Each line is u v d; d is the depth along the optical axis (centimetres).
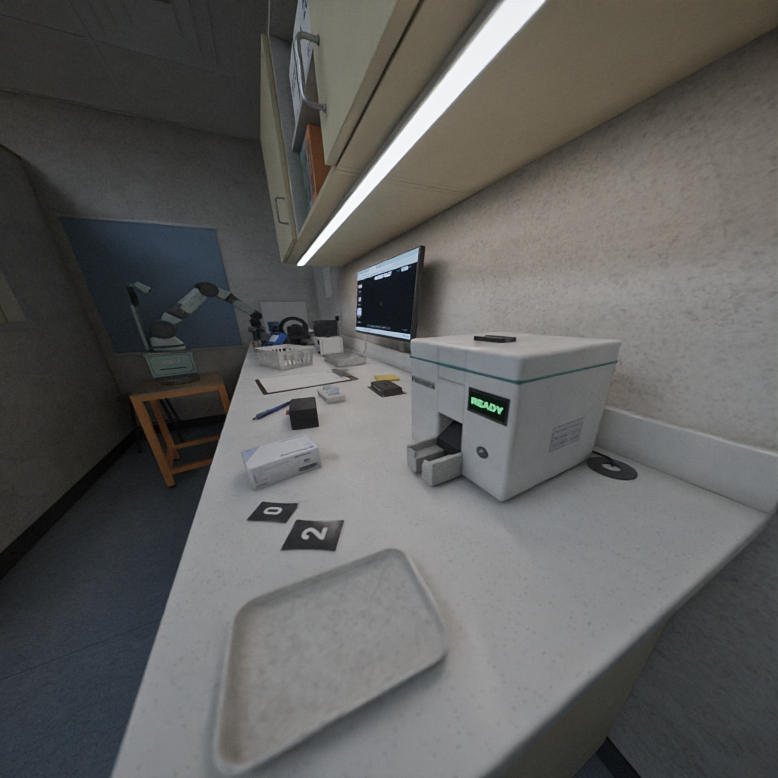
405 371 110.0
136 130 179.4
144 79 150.2
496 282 63.4
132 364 216.4
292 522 32.6
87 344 190.2
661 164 35.6
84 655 82.8
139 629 89.3
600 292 44.7
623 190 39.6
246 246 223.3
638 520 31.6
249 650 20.1
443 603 23.2
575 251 46.9
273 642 20.5
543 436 33.8
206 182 201.3
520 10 23.5
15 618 93.5
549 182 48.7
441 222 76.9
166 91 158.7
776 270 29.3
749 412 32.9
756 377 31.9
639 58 29.7
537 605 22.9
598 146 41.3
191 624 22.1
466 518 32.5
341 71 36.5
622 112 38.1
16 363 134.0
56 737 66.8
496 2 23.0
